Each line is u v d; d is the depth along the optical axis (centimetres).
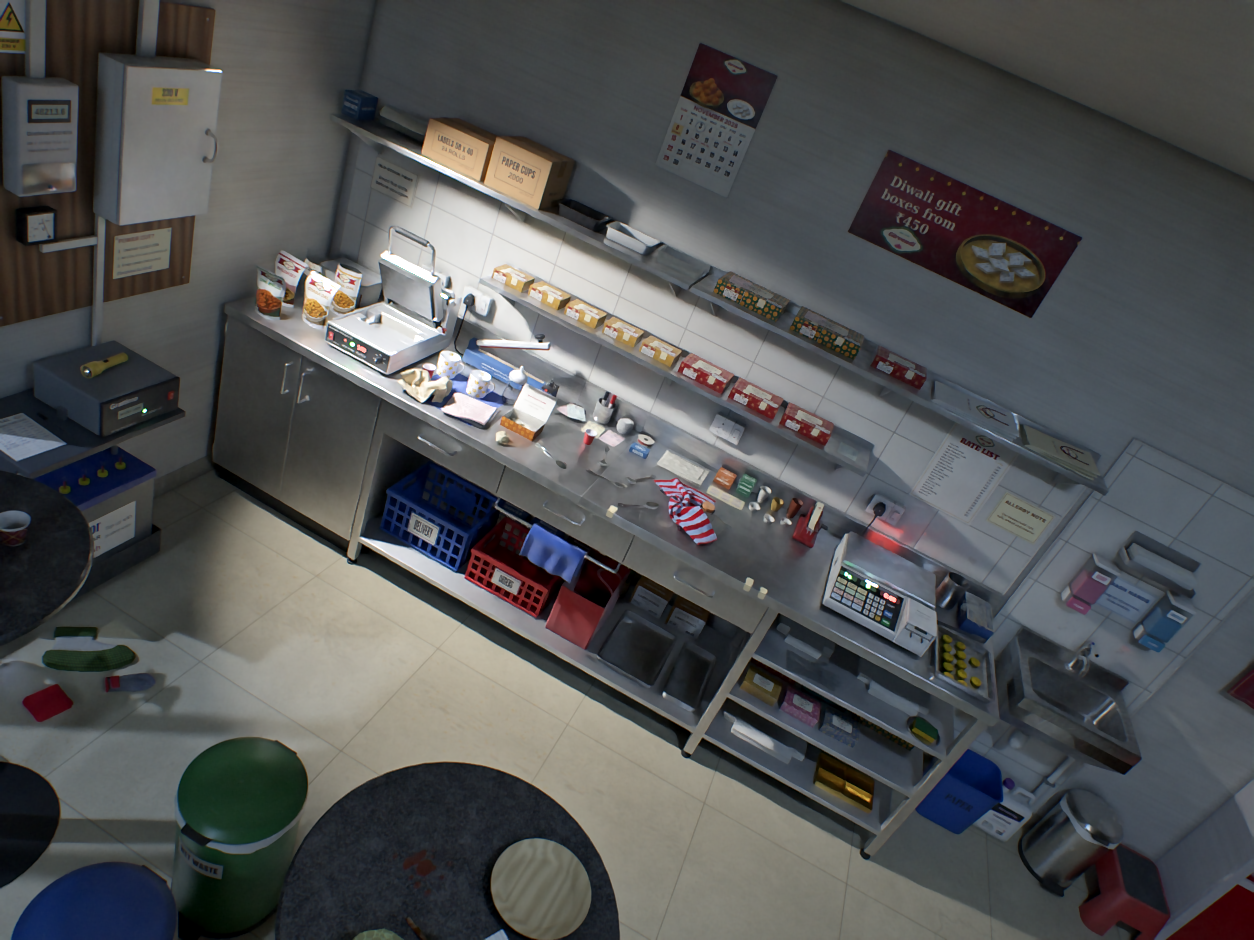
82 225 232.4
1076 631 304.1
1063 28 136.7
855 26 253.2
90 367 236.3
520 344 320.2
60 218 224.7
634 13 274.0
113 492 262.0
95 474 263.7
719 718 314.1
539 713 304.4
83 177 225.2
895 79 255.2
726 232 292.4
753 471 323.0
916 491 304.6
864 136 264.7
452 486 350.3
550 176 283.8
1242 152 184.7
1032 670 305.1
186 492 333.4
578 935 138.4
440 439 292.5
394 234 338.9
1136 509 279.7
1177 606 279.3
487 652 320.8
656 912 253.4
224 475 346.8
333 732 265.7
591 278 316.4
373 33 308.4
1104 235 251.8
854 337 277.7
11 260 216.9
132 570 289.9
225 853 182.5
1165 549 281.1
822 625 265.8
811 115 267.7
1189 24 97.1
